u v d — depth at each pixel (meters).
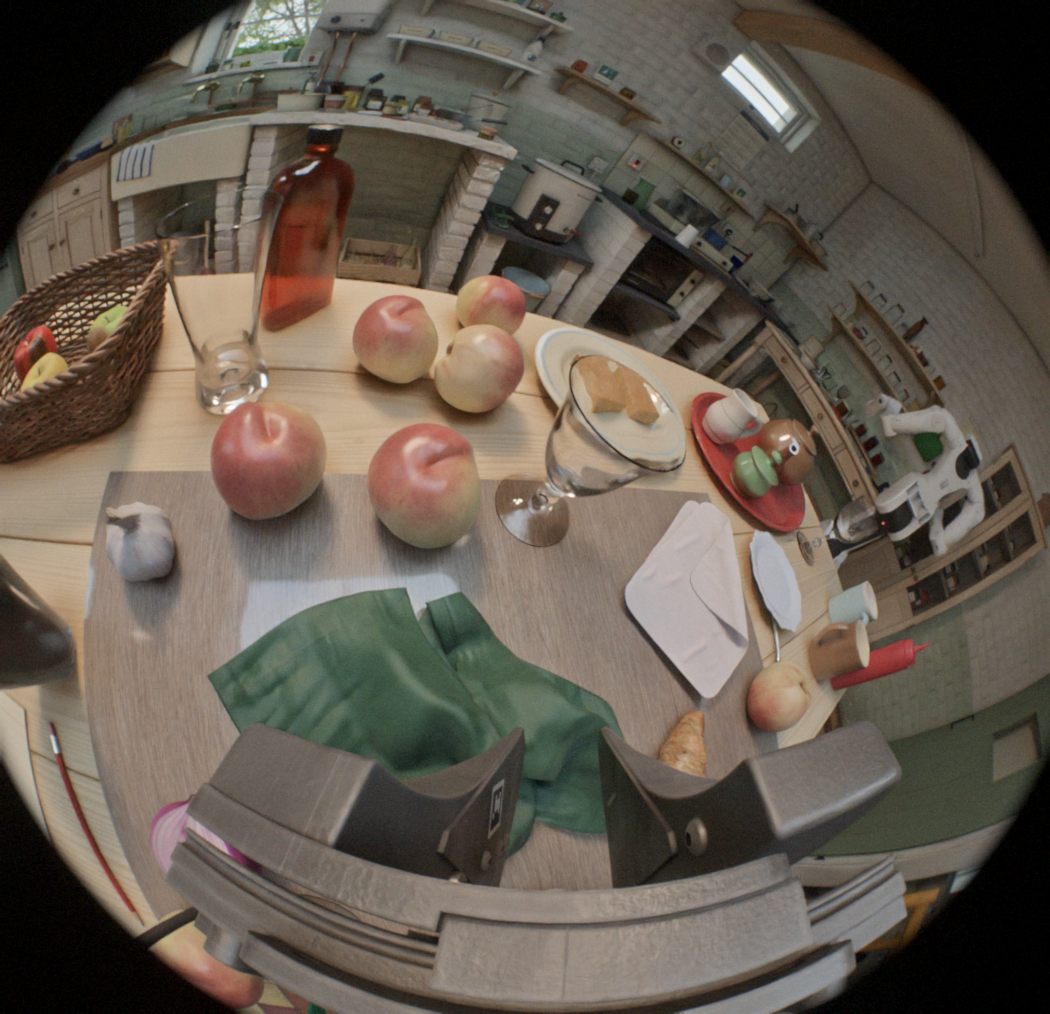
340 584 0.229
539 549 0.314
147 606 0.148
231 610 0.183
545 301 1.841
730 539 0.360
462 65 0.752
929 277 0.976
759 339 1.969
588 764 0.205
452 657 0.234
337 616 0.212
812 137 0.916
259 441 0.173
